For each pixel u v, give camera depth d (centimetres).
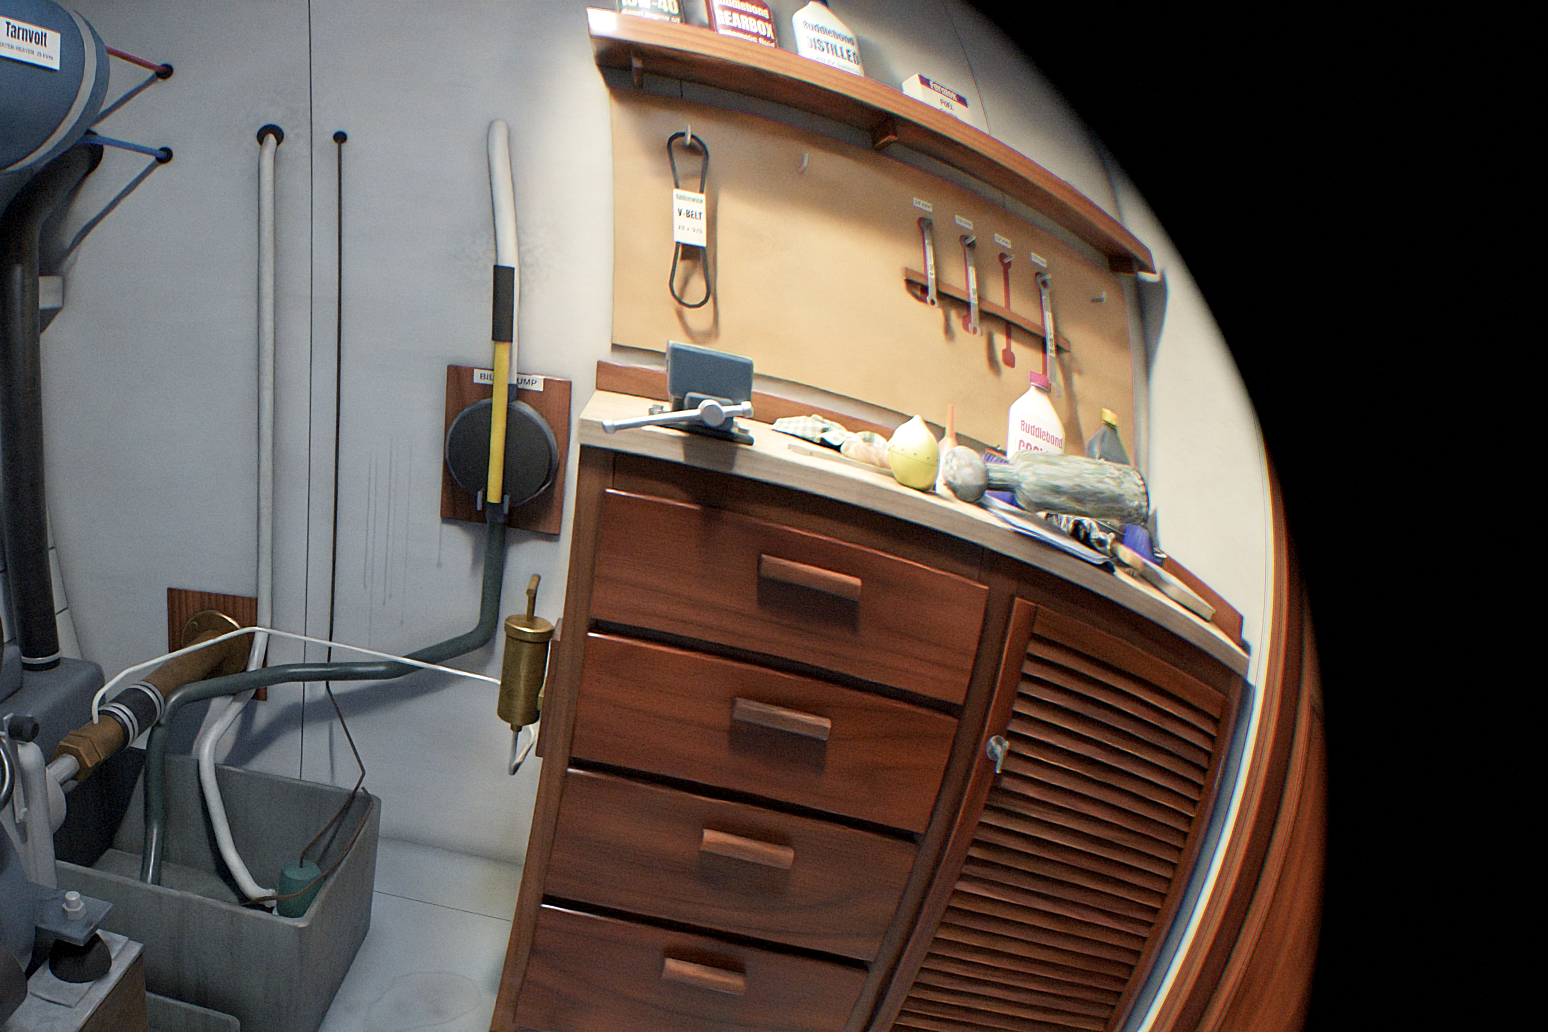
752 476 85.6
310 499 162.3
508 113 114.4
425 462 151.1
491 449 134.2
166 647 188.3
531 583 112.8
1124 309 70.7
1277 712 46.1
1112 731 74.4
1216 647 57.9
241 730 190.5
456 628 163.0
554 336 131.8
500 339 124.5
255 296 147.4
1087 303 76.9
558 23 101.1
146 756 160.4
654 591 96.5
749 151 99.7
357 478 157.1
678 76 96.6
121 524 179.1
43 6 86.8
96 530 181.8
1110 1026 86.6
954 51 62.1
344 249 137.6
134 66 130.7
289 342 149.5
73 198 148.9
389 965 154.5
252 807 160.6
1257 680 53.2
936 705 87.8
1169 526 80.4
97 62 98.3
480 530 152.9
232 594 177.2
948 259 91.4
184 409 162.8
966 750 87.9
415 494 154.5
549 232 123.1
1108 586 67.2
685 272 116.1
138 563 181.8
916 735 88.9
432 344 140.5
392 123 122.6
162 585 182.0
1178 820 71.0
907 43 68.9
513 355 130.8
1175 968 75.7
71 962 105.7
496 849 180.0
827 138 91.2
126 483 174.5
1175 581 72.4
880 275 100.0
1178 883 73.1
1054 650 75.5
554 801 115.5
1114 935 82.8
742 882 107.2
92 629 193.1
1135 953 81.5
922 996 101.7
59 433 174.6
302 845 160.2
